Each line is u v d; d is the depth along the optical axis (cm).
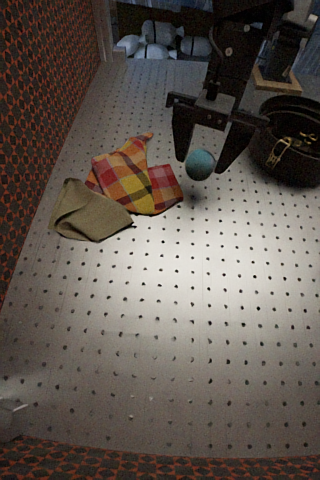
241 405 25.8
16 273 33.0
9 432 21.2
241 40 21.8
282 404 25.8
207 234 36.7
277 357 28.3
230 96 23.8
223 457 23.2
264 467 20.8
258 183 42.0
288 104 46.0
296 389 26.5
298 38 47.6
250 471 20.1
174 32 217.5
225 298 31.9
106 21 53.4
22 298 31.3
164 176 42.2
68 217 37.0
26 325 29.6
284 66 54.1
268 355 28.5
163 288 32.5
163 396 26.2
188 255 34.9
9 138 29.4
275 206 39.6
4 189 29.6
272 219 38.3
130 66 62.5
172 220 37.8
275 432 24.4
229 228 37.3
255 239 36.4
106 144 46.3
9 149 29.7
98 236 35.2
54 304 31.1
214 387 26.7
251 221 38.0
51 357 27.9
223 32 22.2
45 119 38.0
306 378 27.1
